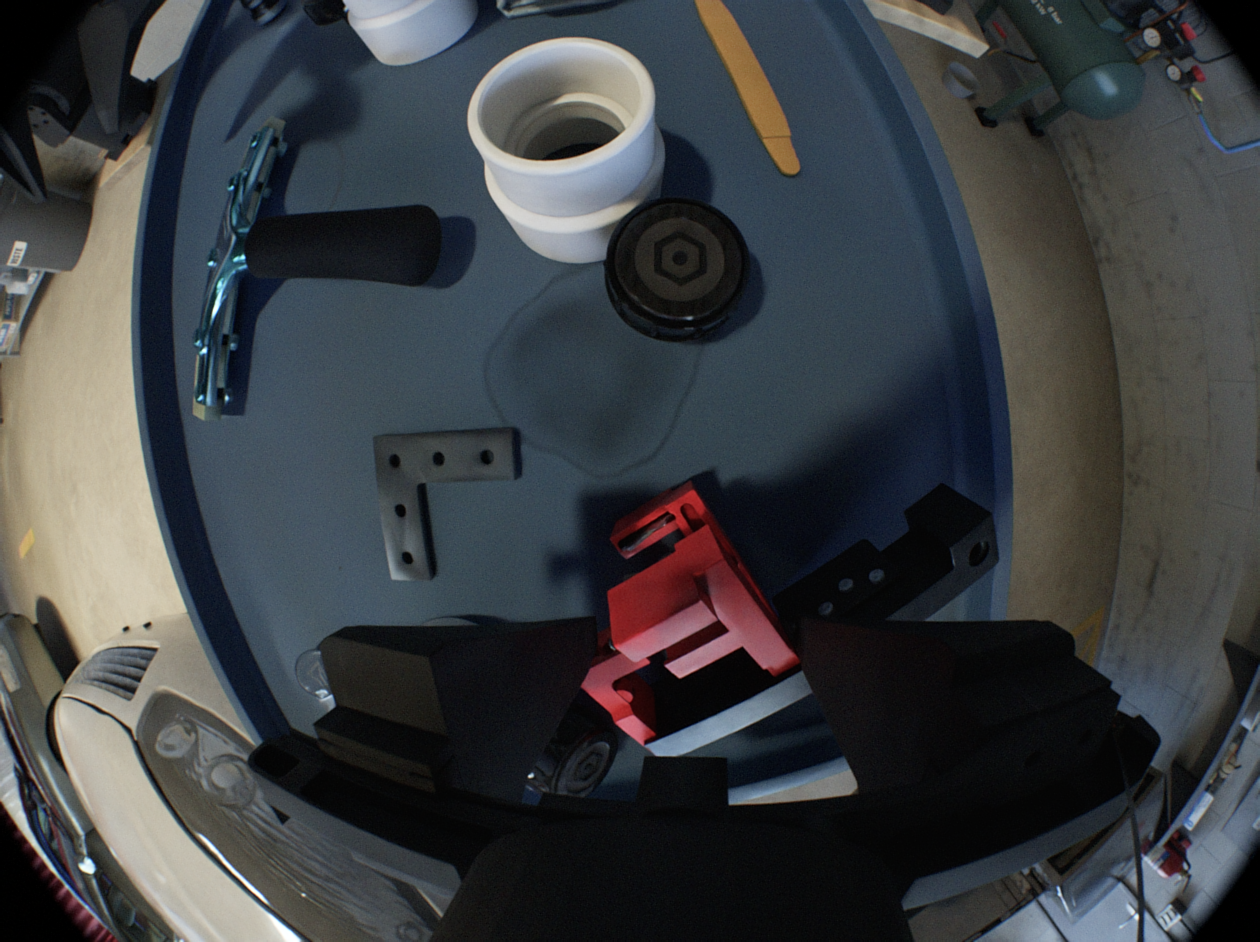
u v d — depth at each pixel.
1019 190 0.855
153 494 0.136
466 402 0.155
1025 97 0.627
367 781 0.055
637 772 0.179
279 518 0.161
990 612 0.149
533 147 0.129
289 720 0.179
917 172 0.131
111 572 1.012
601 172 0.093
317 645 0.170
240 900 0.210
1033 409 0.956
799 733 0.178
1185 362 0.617
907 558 0.138
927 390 0.156
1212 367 0.507
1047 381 0.944
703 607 0.094
